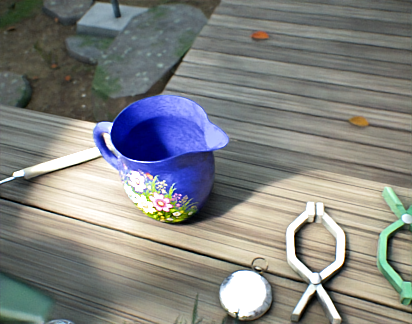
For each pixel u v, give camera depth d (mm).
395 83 1825
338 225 496
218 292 456
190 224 513
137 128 493
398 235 482
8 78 2580
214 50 2071
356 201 515
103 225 524
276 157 1619
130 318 446
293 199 524
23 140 625
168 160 413
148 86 2202
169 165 421
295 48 2032
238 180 548
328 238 487
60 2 3114
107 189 556
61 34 2922
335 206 513
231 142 1684
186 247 494
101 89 2216
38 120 650
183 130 512
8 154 609
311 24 2144
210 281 465
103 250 499
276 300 446
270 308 441
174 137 524
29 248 509
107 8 2895
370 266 462
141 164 418
